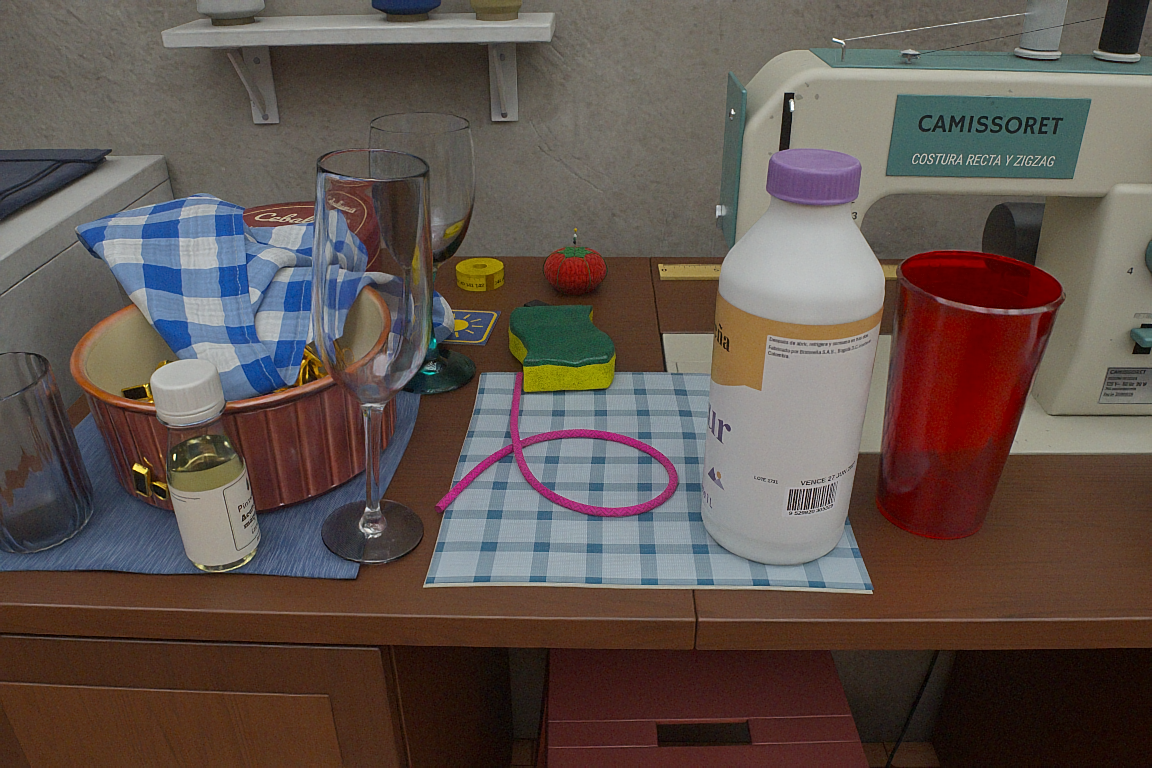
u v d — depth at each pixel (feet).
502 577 1.602
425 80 2.859
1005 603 1.537
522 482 1.863
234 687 1.633
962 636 1.521
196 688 1.638
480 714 2.914
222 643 1.585
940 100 1.755
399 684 1.705
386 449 1.971
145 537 1.706
